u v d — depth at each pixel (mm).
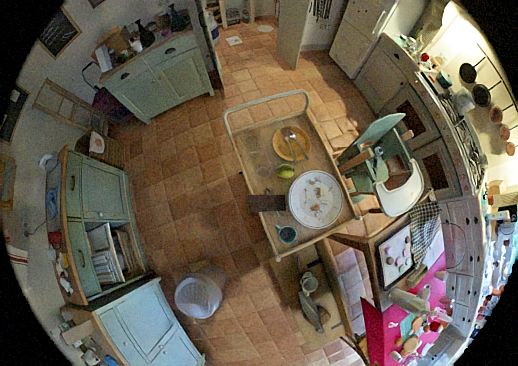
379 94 1473
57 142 704
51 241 355
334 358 988
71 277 400
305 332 753
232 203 1405
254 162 715
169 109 1638
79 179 728
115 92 934
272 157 721
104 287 704
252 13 1892
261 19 2164
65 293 352
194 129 1568
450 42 467
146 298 882
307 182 666
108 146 1206
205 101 1651
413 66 852
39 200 437
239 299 1207
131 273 1110
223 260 1291
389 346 447
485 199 484
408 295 437
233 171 1470
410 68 897
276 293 1225
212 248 1313
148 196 1403
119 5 451
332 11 1233
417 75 807
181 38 846
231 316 1160
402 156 1413
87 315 336
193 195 1416
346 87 1746
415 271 567
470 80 472
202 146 1524
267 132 749
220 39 1971
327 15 1215
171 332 865
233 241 1332
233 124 1579
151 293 971
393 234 630
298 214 629
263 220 633
